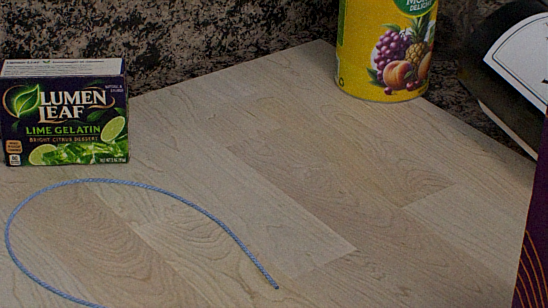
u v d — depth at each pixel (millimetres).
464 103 837
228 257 664
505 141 789
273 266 657
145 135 786
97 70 717
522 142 732
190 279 645
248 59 894
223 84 854
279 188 730
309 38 930
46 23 781
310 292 637
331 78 866
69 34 797
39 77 710
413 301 631
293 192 726
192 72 873
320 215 704
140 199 716
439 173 749
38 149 738
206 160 758
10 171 742
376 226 694
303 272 653
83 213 701
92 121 729
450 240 683
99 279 644
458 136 792
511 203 719
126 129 737
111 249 669
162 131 791
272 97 837
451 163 761
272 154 767
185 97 835
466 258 667
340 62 840
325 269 656
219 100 832
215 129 795
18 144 736
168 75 868
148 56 851
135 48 840
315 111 820
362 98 835
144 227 689
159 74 867
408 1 787
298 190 728
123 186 729
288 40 926
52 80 711
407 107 828
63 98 718
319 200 718
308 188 730
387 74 818
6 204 708
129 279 644
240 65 882
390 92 827
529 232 513
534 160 768
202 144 776
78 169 746
